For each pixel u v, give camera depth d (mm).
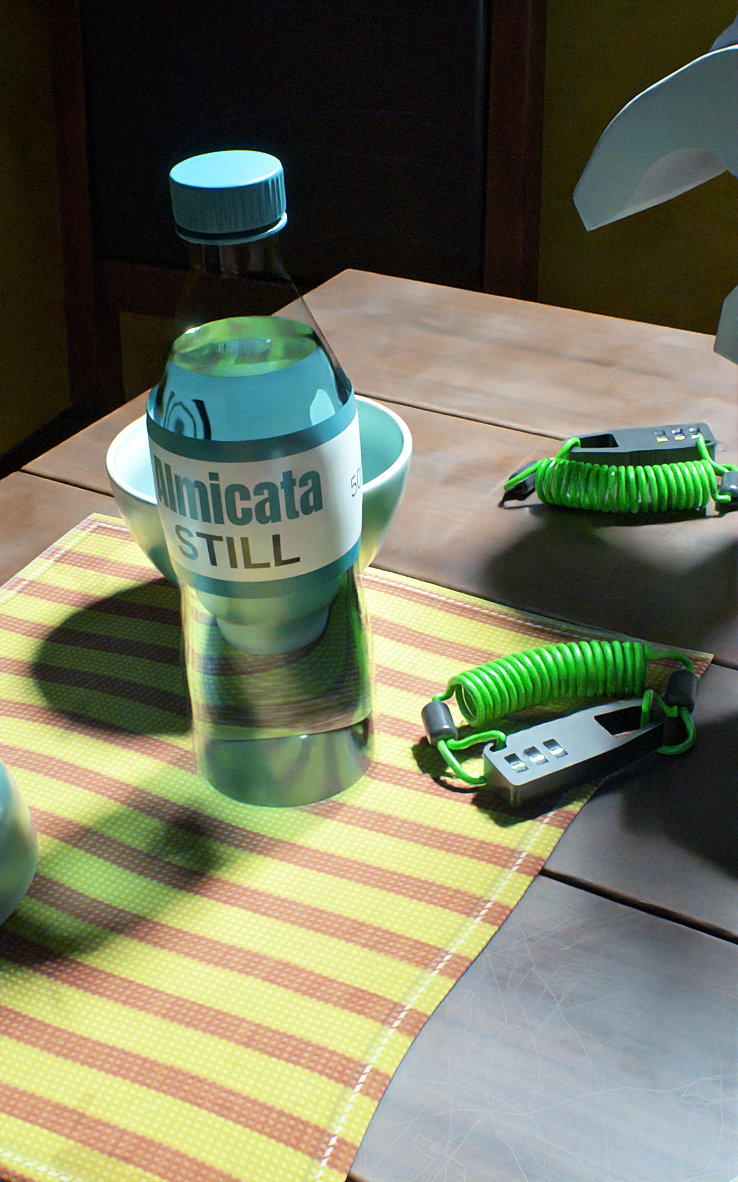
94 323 1624
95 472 869
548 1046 541
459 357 951
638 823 625
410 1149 512
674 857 609
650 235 1559
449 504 821
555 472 802
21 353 1752
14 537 821
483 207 1423
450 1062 538
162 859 624
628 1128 513
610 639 718
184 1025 557
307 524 584
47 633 749
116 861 624
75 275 1614
